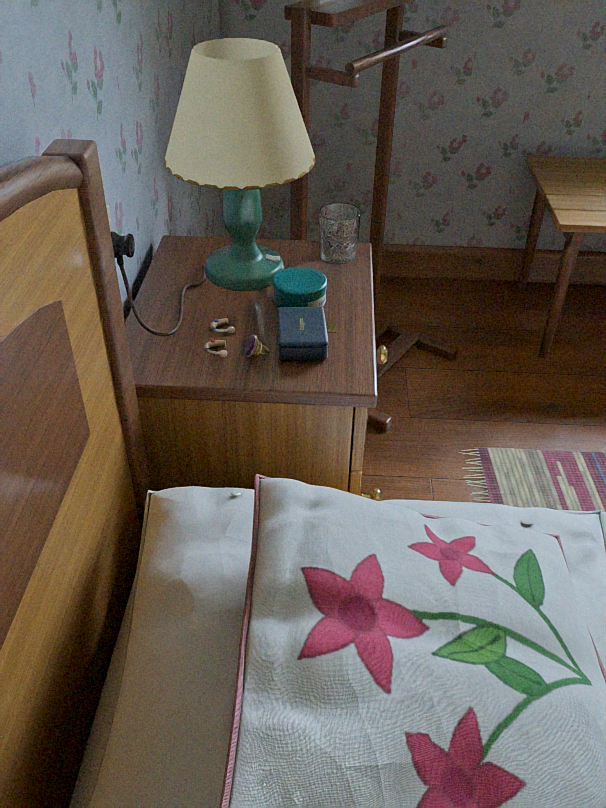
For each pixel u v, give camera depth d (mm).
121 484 1012
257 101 1052
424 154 2276
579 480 1767
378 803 492
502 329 2276
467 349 2190
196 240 1390
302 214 1699
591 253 2444
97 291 872
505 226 2408
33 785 738
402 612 599
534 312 2355
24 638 699
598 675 629
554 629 626
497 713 545
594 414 1965
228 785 483
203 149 1074
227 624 678
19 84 797
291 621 591
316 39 2090
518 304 2391
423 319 2313
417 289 2455
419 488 1743
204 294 1239
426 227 2424
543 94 2150
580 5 2004
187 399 1057
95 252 840
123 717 657
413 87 2156
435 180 2325
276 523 664
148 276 1283
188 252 1353
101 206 835
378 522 681
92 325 859
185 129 1088
